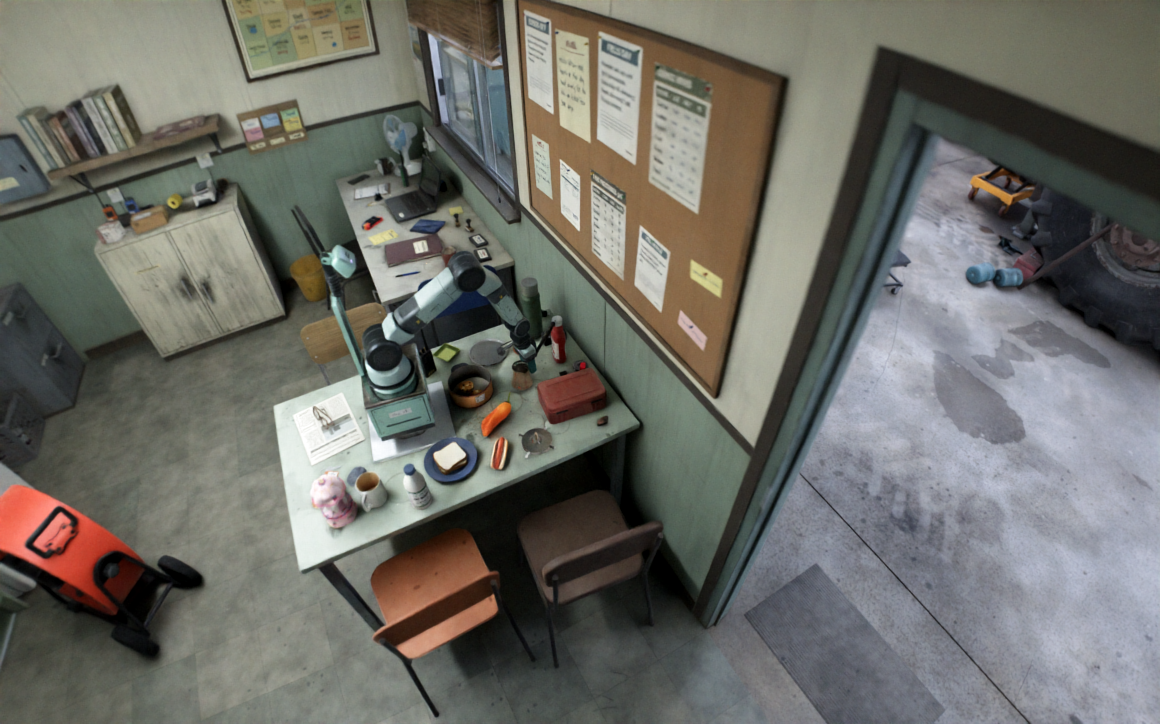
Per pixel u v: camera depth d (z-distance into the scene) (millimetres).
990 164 5812
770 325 1158
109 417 2901
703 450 1630
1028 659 1947
